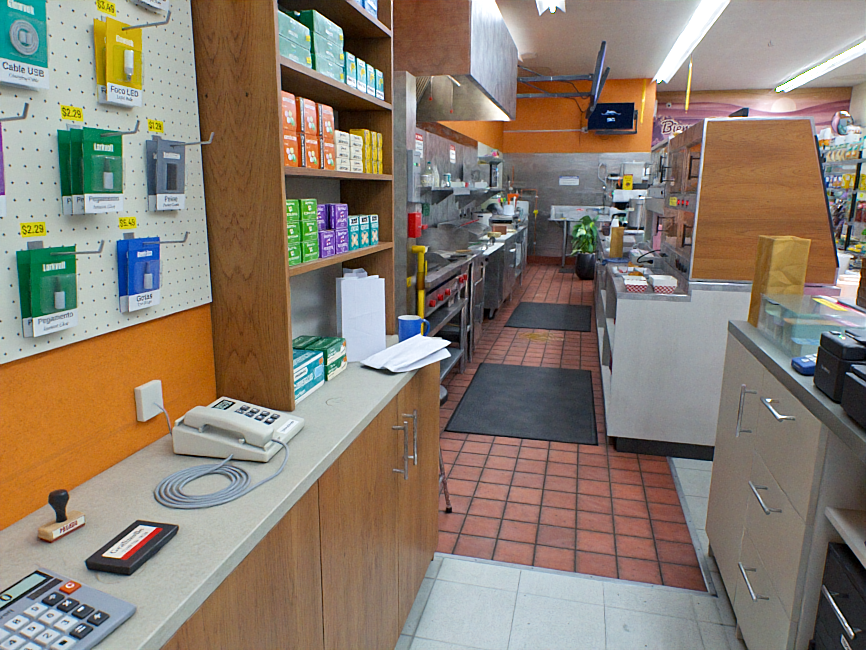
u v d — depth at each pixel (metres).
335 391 1.588
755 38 8.062
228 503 1.019
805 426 1.447
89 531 0.932
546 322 6.622
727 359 2.223
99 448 1.122
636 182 7.842
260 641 0.988
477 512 2.722
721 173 2.963
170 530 0.910
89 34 1.027
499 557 2.390
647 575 2.286
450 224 6.591
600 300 5.797
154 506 1.007
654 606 2.116
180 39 1.254
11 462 0.947
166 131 1.229
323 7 1.670
